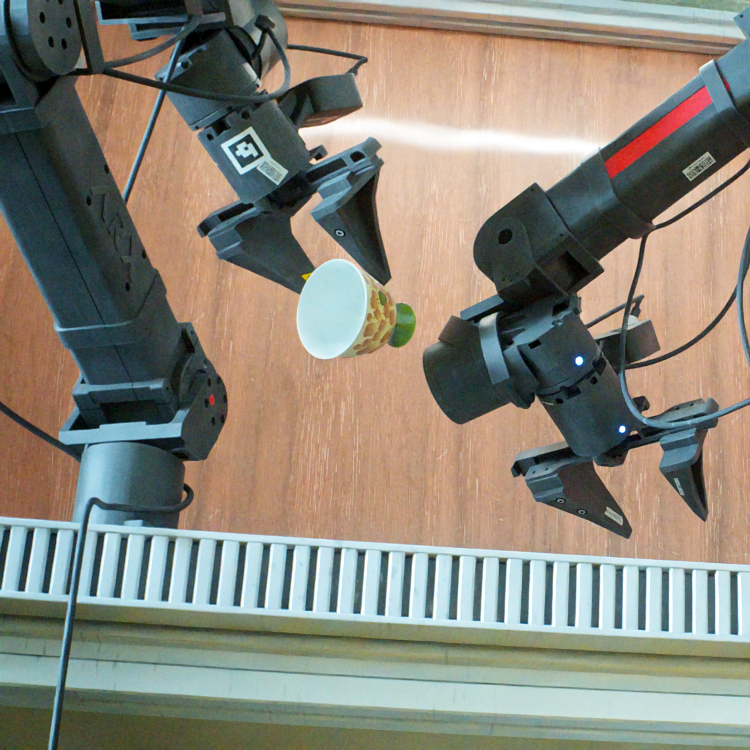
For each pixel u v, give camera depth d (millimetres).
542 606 892
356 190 1107
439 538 1771
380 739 1168
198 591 865
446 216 1932
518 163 1976
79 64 880
